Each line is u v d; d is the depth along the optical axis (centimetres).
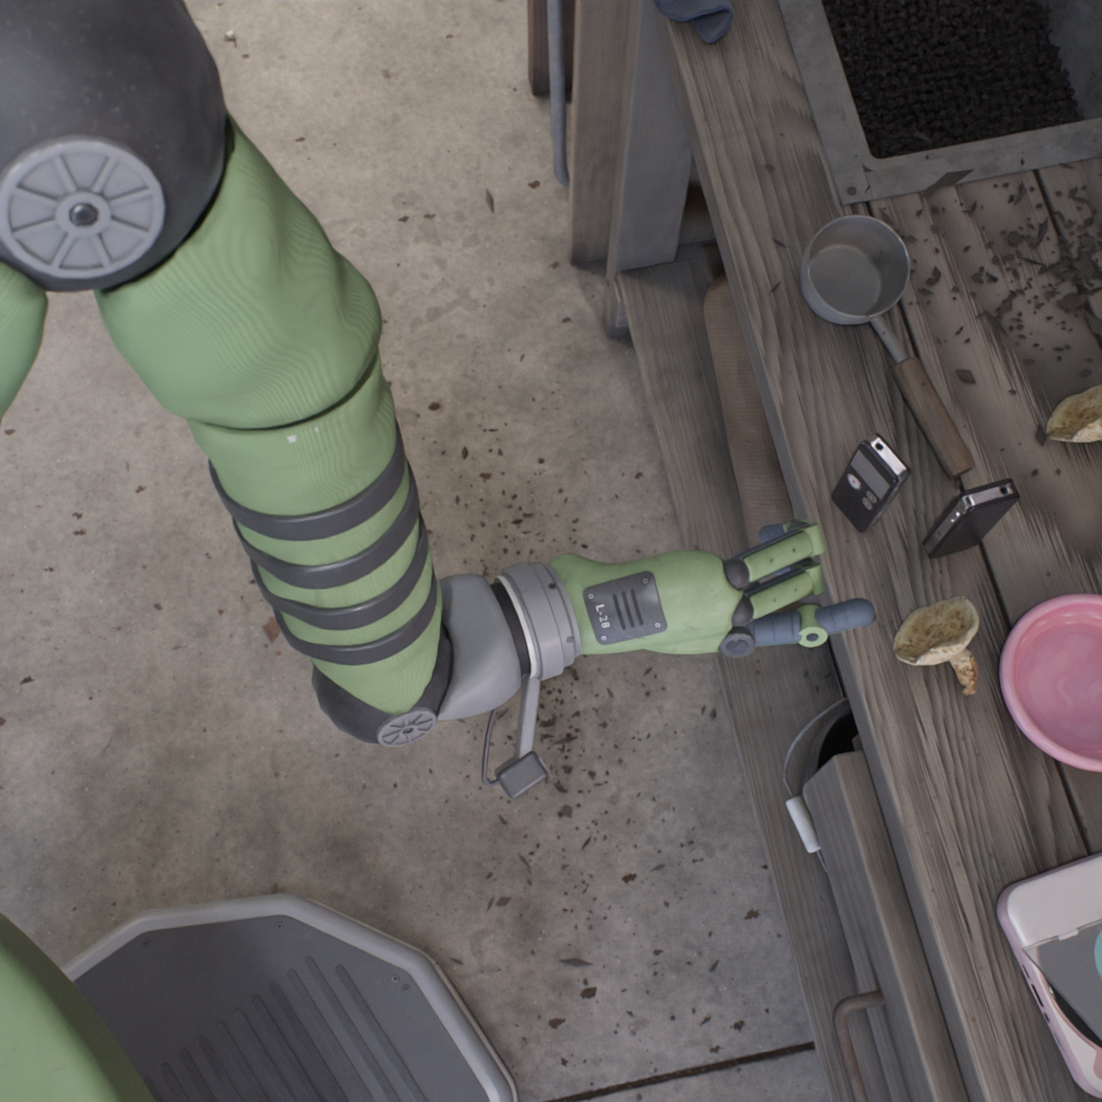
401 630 60.5
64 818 174.3
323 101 213.7
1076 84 119.7
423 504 190.1
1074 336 102.8
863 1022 148.9
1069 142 108.6
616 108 171.7
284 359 44.0
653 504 190.5
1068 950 85.1
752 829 174.7
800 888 153.7
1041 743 89.0
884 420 100.2
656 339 178.3
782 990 167.9
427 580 60.6
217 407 45.0
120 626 183.3
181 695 180.0
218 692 180.2
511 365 197.9
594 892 171.7
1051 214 107.1
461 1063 140.1
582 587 70.5
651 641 70.9
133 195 35.9
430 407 195.4
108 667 181.3
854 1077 93.0
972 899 88.2
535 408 195.5
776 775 158.2
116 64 34.4
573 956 169.0
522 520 189.2
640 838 174.1
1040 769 91.2
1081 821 90.3
